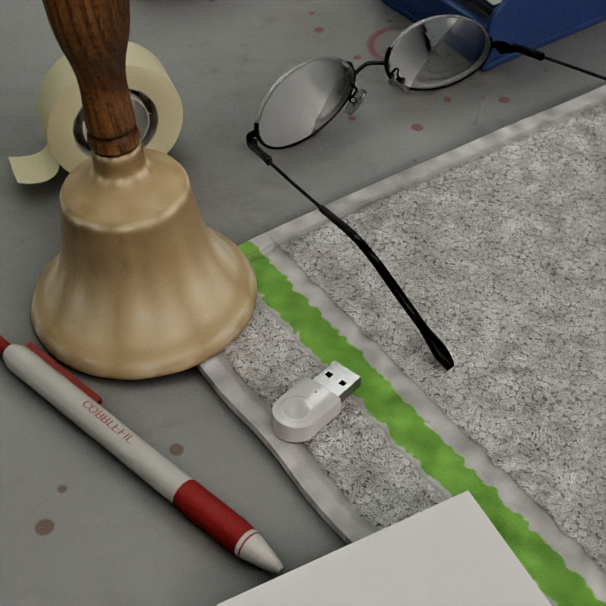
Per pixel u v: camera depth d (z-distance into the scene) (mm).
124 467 409
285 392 429
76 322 434
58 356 439
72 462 410
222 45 588
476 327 454
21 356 430
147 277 423
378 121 548
